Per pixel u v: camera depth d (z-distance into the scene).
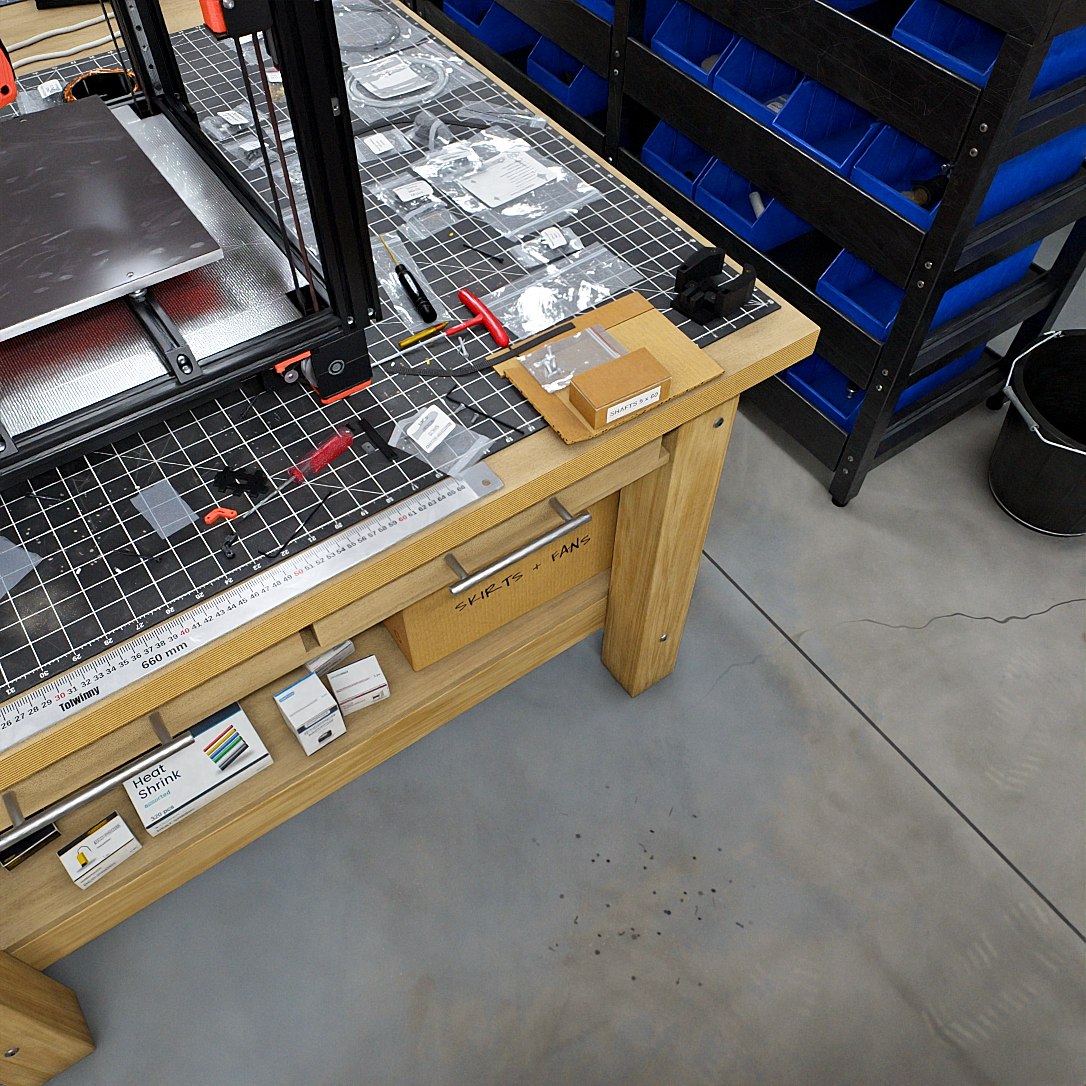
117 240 0.826
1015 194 1.516
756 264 1.681
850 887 1.397
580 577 1.435
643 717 1.555
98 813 1.228
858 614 1.679
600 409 0.872
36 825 0.786
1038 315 1.783
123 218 0.845
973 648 1.641
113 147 0.911
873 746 1.530
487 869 1.405
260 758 1.249
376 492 0.848
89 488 0.847
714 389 0.947
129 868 1.187
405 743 1.390
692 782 1.490
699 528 1.267
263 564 0.800
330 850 1.419
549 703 1.568
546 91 1.976
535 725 1.544
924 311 1.429
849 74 1.337
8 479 0.798
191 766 1.242
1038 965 1.336
